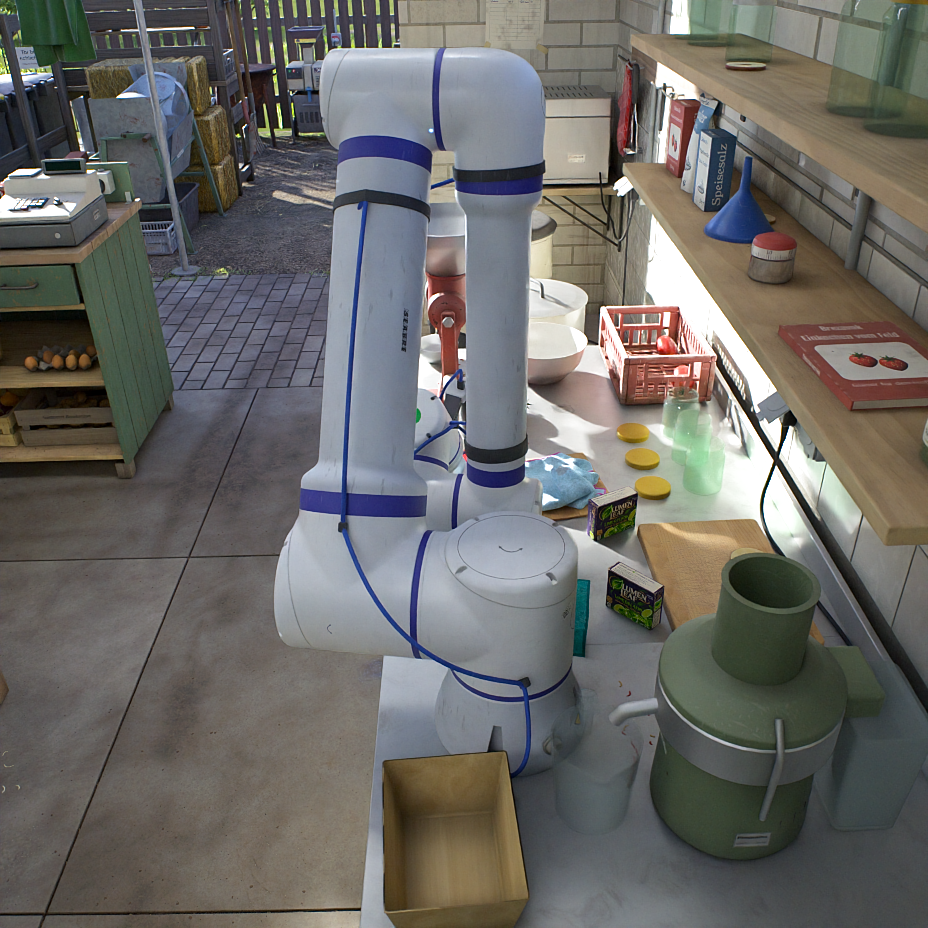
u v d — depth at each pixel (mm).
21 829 2056
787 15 1579
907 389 954
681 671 938
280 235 6074
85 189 3036
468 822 1044
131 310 3391
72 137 6641
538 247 2826
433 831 1035
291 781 2171
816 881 970
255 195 7016
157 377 3670
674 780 986
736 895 958
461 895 964
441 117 1047
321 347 4435
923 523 762
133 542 3036
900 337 1074
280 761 2224
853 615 1286
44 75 6700
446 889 971
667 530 1510
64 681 2472
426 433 1319
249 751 2253
